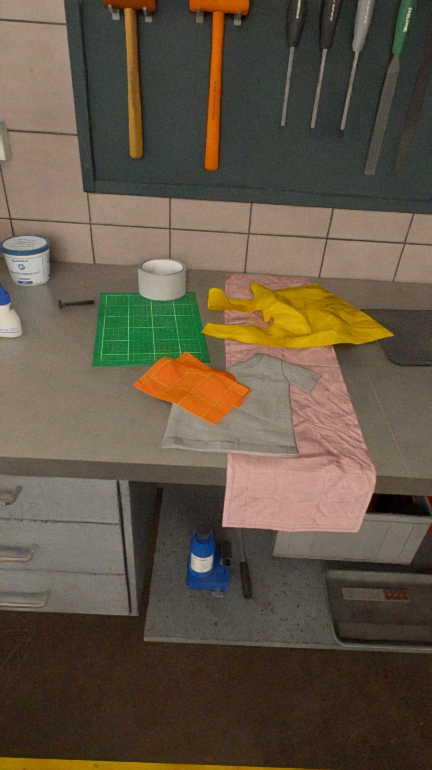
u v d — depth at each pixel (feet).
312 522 2.472
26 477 2.551
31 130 3.546
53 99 3.424
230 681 4.193
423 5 3.037
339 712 4.049
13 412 2.512
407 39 3.143
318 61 3.222
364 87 3.307
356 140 3.506
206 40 3.163
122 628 4.505
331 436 2.500
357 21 3.026
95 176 3.682
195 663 4.294
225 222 3.931
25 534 2.851
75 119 3.498
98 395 2.666
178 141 3.528
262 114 3.415
